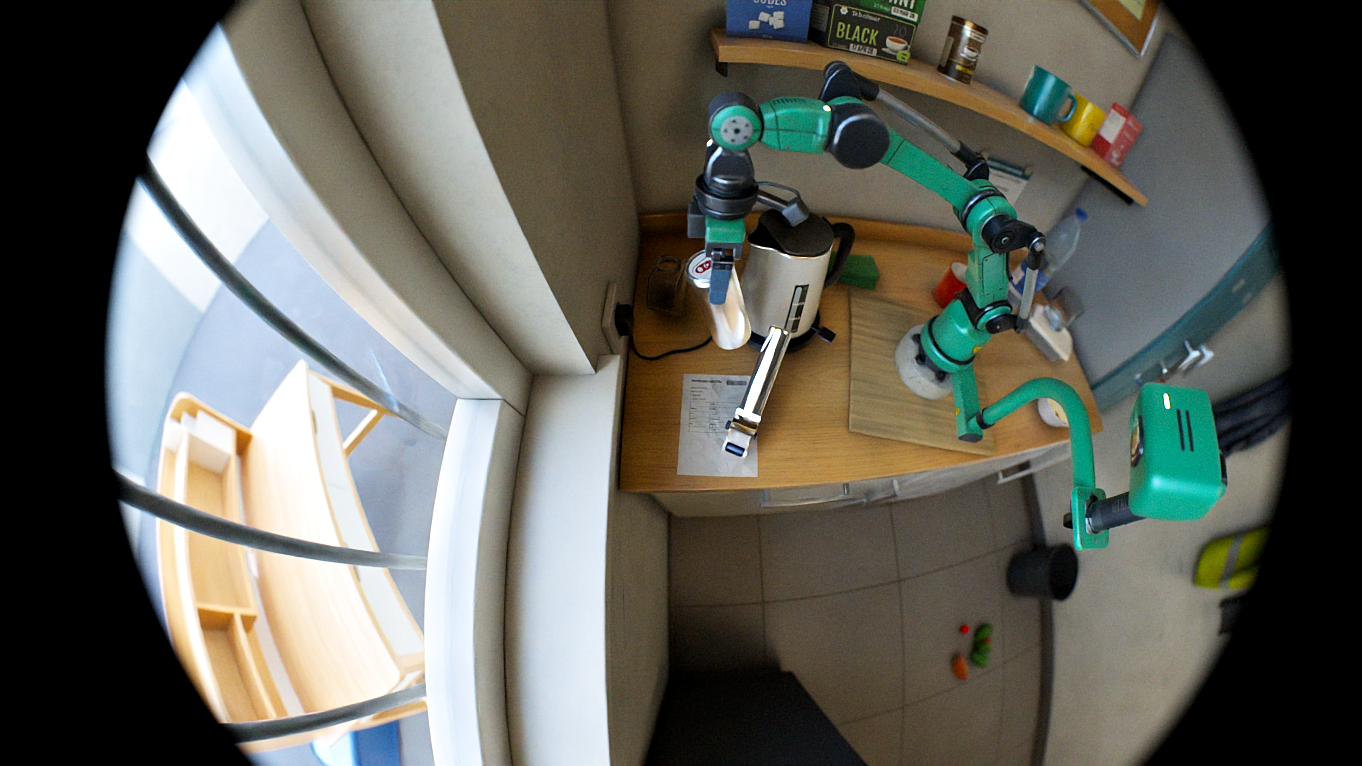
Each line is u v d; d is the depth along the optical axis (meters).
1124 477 0.674
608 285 0.491
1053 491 1.068
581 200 0.356
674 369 0.605
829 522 1.280
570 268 0.335
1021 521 1.187
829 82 0.212
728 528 1.283
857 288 0.700
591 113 0.357
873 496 0.931
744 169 0.250
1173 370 0.371
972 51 0.268
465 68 0.122
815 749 0.429
